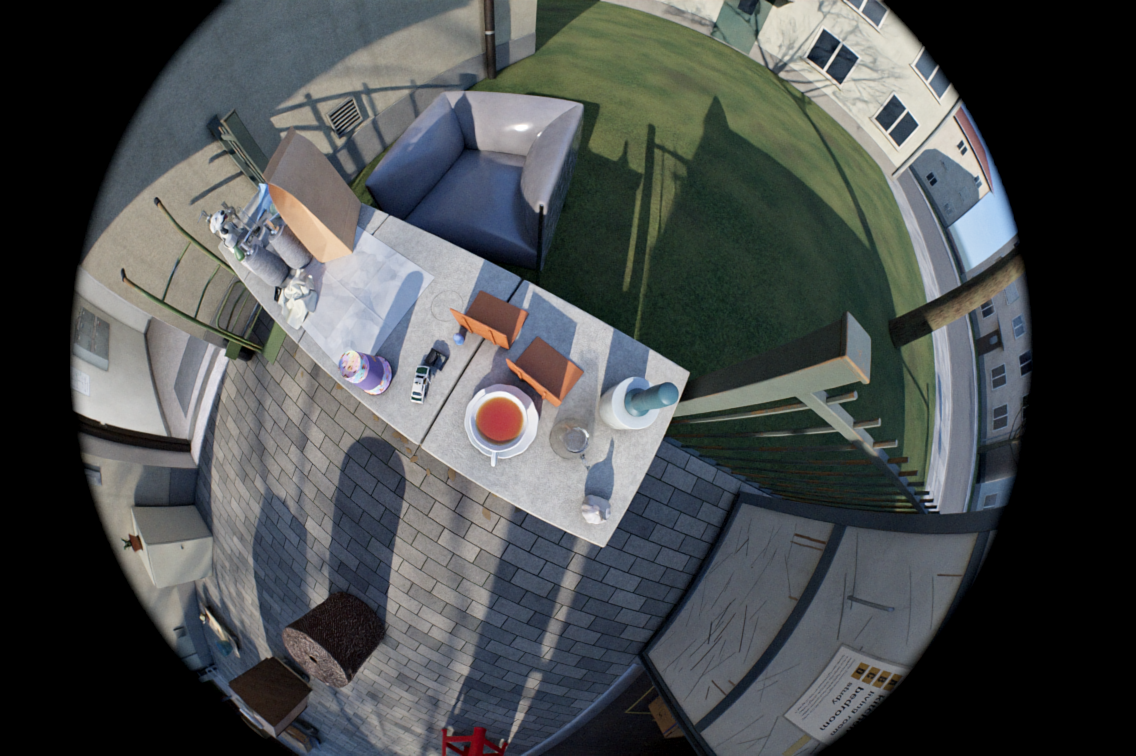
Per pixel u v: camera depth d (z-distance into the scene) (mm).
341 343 586
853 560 448
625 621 1123
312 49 651
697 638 836
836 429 372
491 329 526
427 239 666
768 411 498
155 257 445
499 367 601
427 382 576
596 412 591
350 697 705
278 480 1157
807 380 305
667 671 787
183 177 429
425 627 1039
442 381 585
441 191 1106
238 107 515
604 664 1031
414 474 1268
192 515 821
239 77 372
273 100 703
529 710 884
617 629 1107
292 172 386
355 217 654
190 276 765
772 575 760
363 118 1417
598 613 1135
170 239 519
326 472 1217
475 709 855
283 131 923
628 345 631
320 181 479
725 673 542
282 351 1352
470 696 896
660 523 1280
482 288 641
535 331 624
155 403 965
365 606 1009
